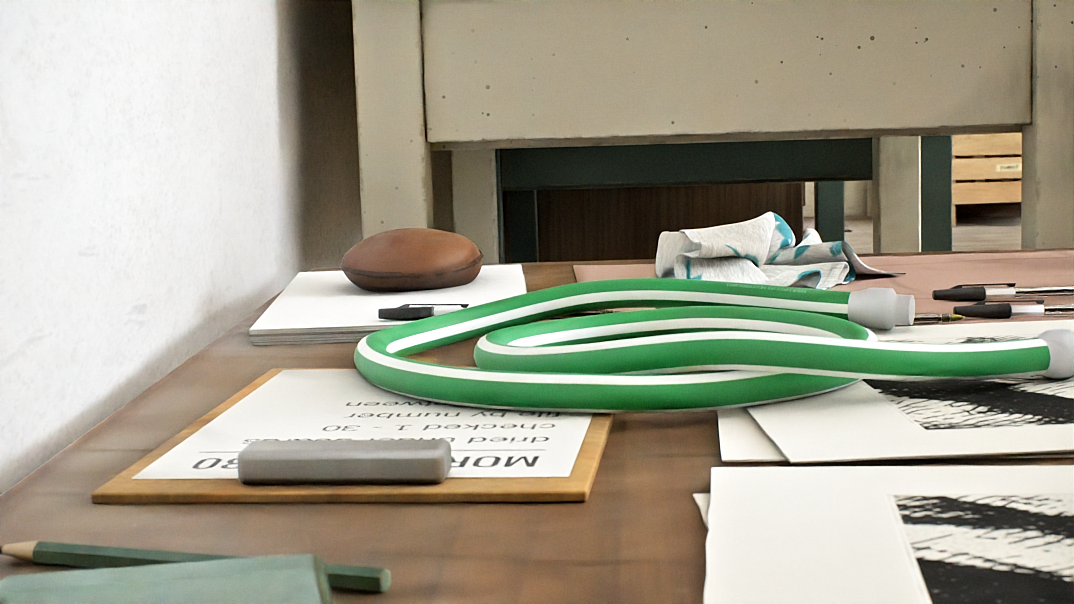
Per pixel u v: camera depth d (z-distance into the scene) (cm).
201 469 61.6
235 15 114.8
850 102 132.9
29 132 73.4
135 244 89.3
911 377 70.1
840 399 70.7
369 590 48.1
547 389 68.8
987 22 131.7
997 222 756.9
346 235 160.4
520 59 133.5
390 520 55.7
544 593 47.6
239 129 115.2
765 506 54.5
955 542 49.9
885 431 64.5
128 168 88.4
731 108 133.4
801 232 335.5
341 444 59.5
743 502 55.1
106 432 70.6
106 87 84.9
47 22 76.1
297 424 68.8
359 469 58.5
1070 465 59.9
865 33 132.2
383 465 58.4
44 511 58.2
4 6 70.7
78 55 80.5
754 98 133.2
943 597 45.0
